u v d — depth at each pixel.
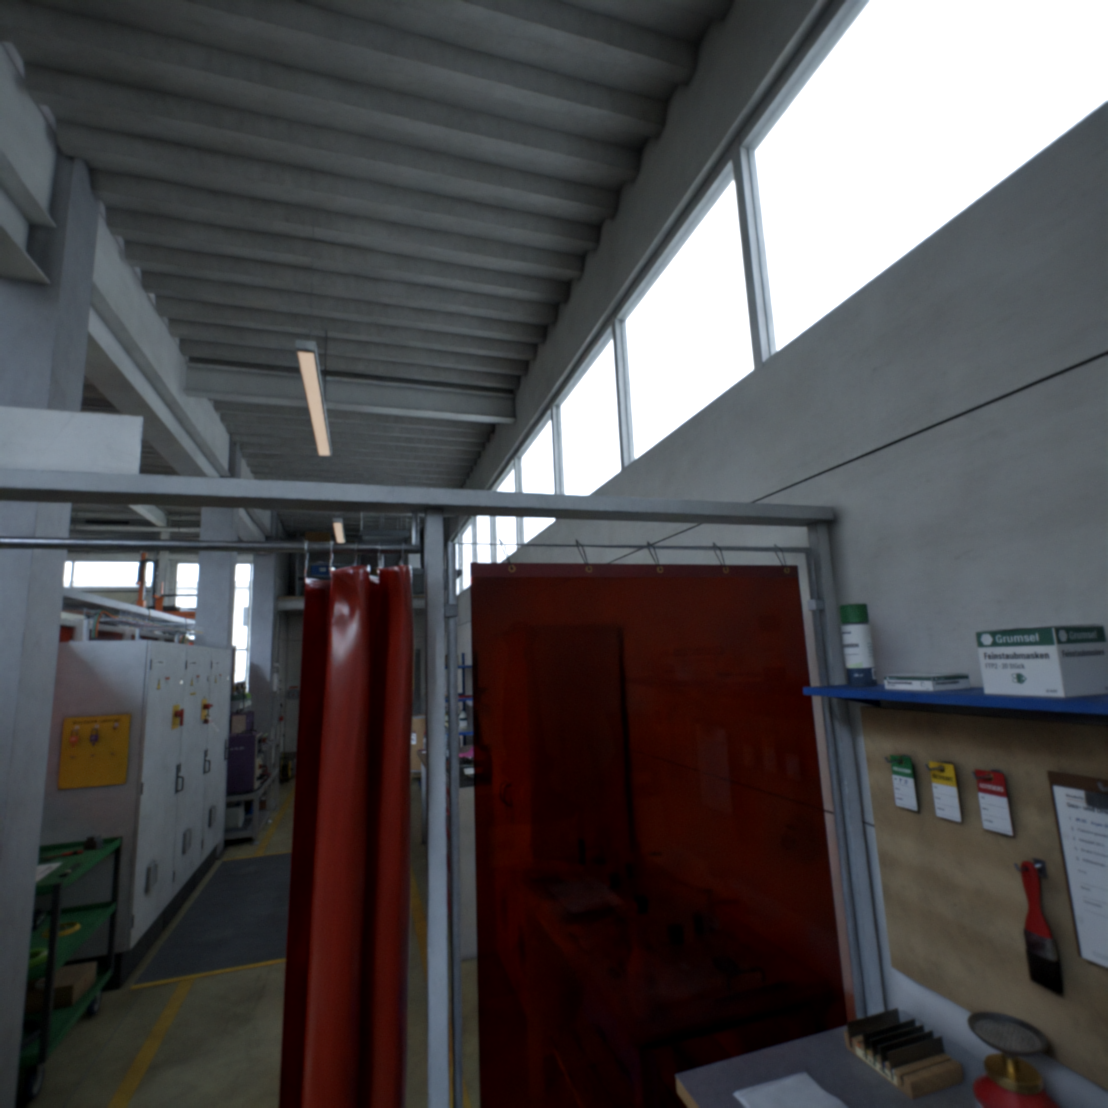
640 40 2.426
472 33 2.413
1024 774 1.199
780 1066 1.301
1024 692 1.065
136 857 3.553
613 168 3.006
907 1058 1.249
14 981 2.413
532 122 2.824
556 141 2.885
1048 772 1.137
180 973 3.577
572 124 2.844
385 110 2.650
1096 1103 1.111
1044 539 1.207
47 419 1.244
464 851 3.700
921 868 1.417
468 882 3.677
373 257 3.661
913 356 1.501
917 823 1.429
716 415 2.343
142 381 4.112
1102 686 1.034
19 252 2.491
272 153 2.934
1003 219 1.292
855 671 1.477
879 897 1.582
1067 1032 1.121
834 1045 1.362
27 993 2.921
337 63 2.510
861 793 1.642
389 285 3.949
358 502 1.318
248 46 2.427
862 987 1.528
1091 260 1.134
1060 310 1.184
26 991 2.923
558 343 4.291
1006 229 1.285
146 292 3.826
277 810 7.621
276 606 9.695
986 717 1.273
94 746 3.569
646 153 2.961
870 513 1.623
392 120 2.689
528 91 2.579
